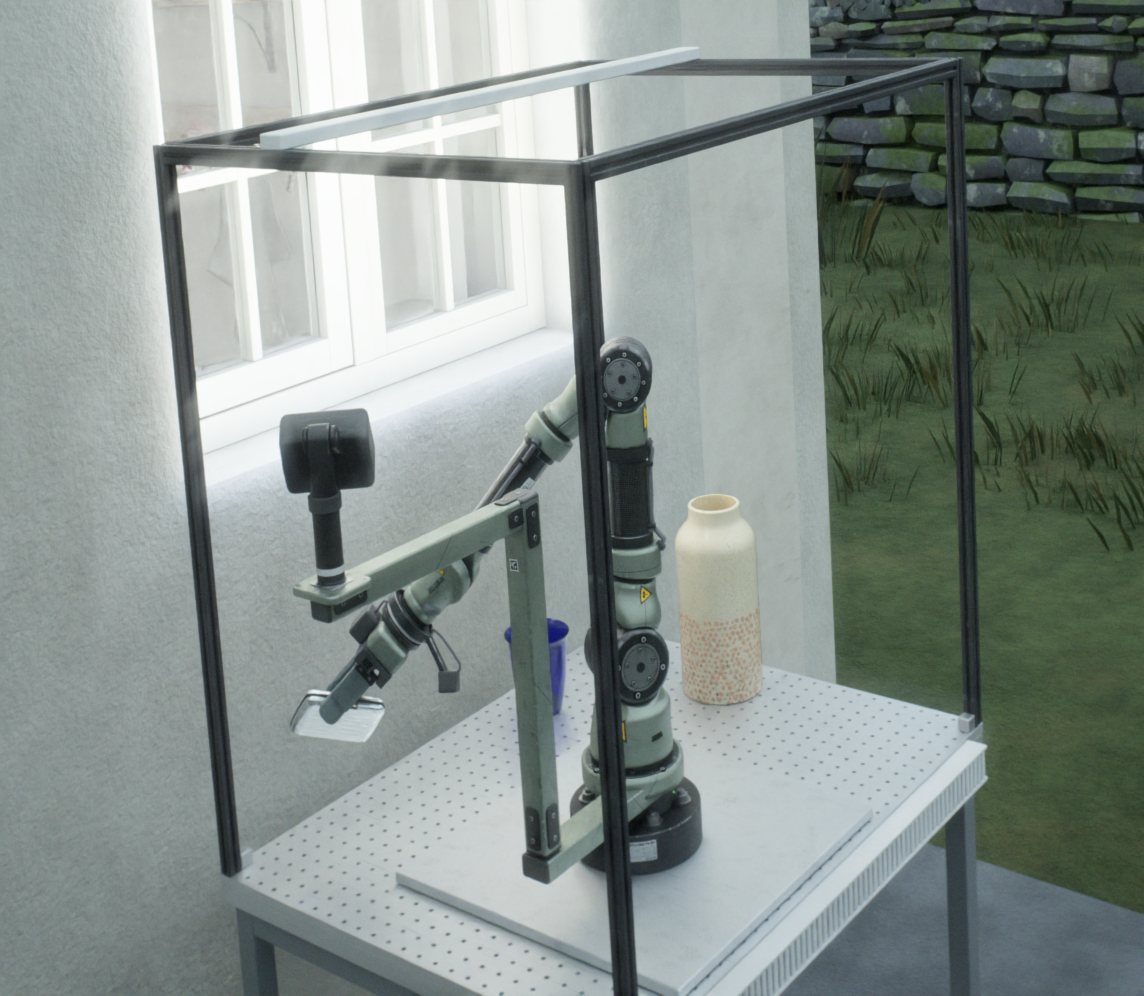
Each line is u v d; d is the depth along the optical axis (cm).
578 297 168.2
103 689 225.1
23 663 215.7
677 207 319.5
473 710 281.5
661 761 212.9
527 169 169.5
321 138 197.3
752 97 337.4
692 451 326.6
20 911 216.9
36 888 218.5
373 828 228.4
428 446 270.7
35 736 217.5
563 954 197.7
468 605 279.5
